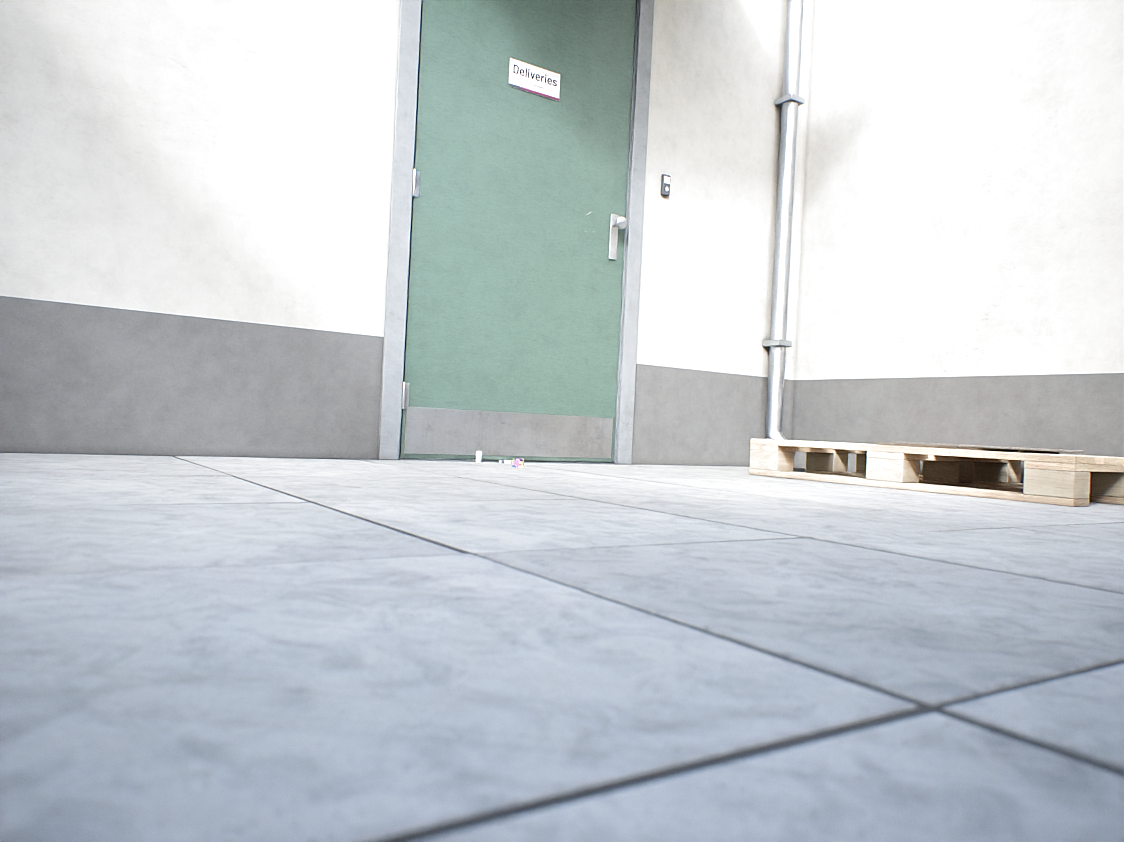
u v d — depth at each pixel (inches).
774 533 55.01
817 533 56.04
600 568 37.67
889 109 155.64
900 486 111.75
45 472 73.53
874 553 47.71
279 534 43.56
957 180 143.93
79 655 21.17
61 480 67.18
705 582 35.54
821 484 114.69
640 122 146.51
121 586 29.22
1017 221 135.19
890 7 156.57
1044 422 130.31
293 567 34.22
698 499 78.61
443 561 37.38
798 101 163.58
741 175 161.39
